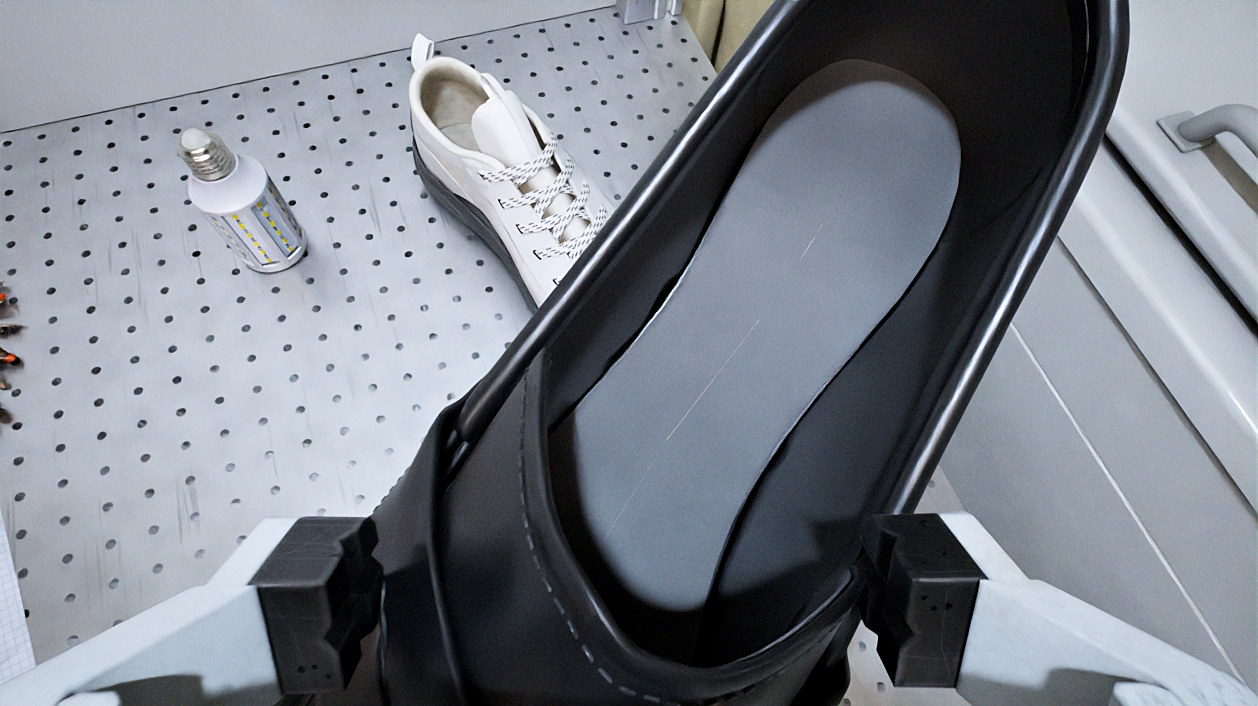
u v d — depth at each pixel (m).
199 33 0.531
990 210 0.145
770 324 0.159
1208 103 0.449
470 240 0.534
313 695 0.111
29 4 0.470
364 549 0.095
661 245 0.143
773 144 0.162
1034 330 0.510
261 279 0.507
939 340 0.124
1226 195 0.417
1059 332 0.488
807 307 0.158
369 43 0.593
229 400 0.467
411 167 0.559
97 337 0.482
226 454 0.452
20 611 0.405
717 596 0.153
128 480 0.441
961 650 0.087
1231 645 0.433
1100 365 0.464
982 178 0.156
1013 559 0.607
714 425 0.158
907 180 0.160
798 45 0.153
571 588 0.071
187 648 0.075
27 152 0.538
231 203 0.439
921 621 0.085
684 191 0.134
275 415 0.465
